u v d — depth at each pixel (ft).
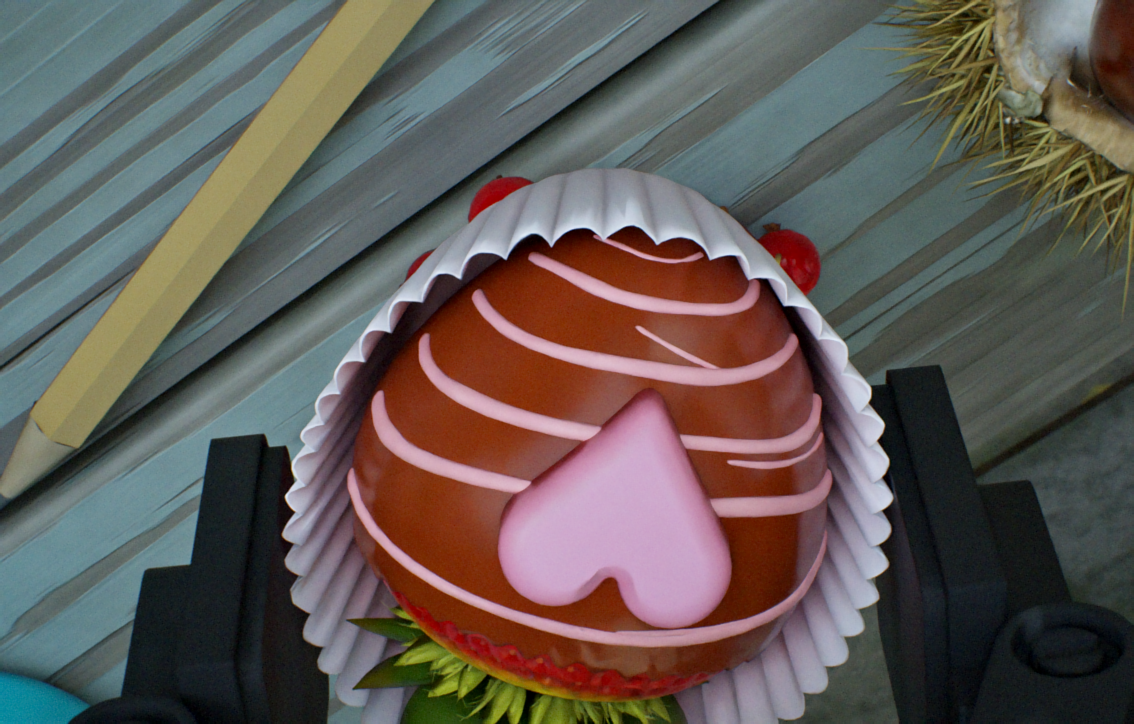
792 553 0.770
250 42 0.920
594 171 0.806
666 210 0.760
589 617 0.747
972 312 1.144
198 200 0.950
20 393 1.016
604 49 0.970
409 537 0.759
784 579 0.772
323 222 0.995
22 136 0.922
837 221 1.076
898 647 0.807
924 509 0.756
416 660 0.804
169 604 0.792
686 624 0.741
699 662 0.769
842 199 1.067
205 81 0.927
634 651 0.756
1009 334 1.162
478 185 1.017
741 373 0.748
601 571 0.733
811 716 5.789
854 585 0.809
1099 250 1.137
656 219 0.755
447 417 0.751
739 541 0.752
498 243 0.743
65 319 0.994
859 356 1.144
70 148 0.932
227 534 0.775
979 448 5.222
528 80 0.971
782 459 0.759
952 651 0.726
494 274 0.771
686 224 0.745
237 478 0.802
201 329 1.019
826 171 1.052
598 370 0.739
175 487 1.082
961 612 0.719
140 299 0.971
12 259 0.963
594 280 0.747
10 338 0.993
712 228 0.761
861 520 0.799
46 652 1.138
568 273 0.751
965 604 0.718
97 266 0.978
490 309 0.757
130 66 0.913
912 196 1.077
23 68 0.899
